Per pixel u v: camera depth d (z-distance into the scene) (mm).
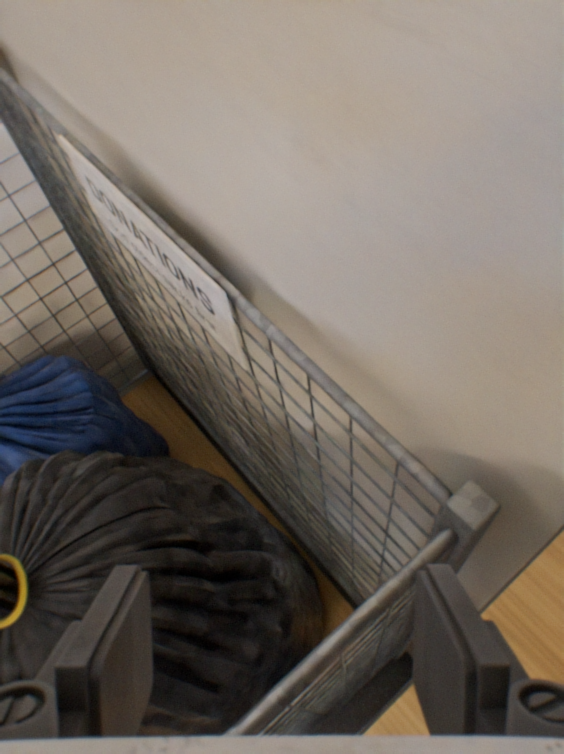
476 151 234
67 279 1089
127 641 118
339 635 360
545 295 253
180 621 531
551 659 259
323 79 282
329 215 358
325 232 375
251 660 595
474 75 212
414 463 410
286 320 539
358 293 391
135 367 1354
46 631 501
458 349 335
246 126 372
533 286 255
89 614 114
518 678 108
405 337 377
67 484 583
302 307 487
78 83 598
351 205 331
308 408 664
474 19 199
